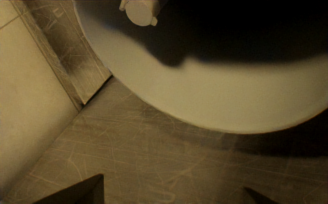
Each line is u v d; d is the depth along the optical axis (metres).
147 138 0.351
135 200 0.287
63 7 0.465
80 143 0.400
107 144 0.374
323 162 0.238
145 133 0.360
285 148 0.263
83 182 0.092
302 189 0.229
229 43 0.330
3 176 0.396
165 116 0.370
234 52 0.318
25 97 0.431
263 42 0.308
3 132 0.404
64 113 0.471
